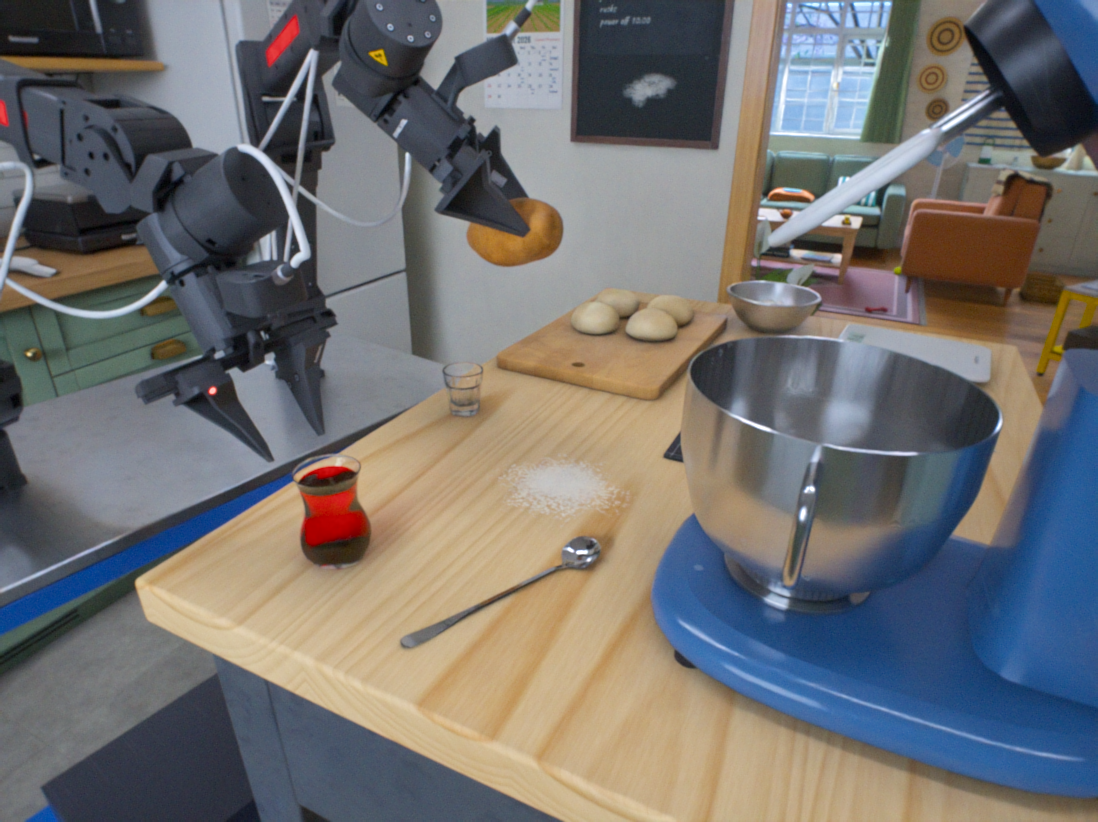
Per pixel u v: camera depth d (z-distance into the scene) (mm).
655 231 2284
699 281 2285
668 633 482
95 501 704
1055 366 3618
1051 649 404
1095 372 388
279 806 673
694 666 476
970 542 557
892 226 5629
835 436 561
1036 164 5539
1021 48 313
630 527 632
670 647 495
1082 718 394
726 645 453
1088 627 390
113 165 467
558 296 2542
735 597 491
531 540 611
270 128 691
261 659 505
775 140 6593
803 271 2243
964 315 4459
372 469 721
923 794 389
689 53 2008
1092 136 338
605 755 412
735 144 2068
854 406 550
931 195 5856
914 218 4681
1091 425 359
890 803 384
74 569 622
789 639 453
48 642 1678
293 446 822
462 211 585
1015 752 379
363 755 554
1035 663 412
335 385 993
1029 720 393
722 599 489
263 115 746
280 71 694
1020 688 415
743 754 414
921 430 511
